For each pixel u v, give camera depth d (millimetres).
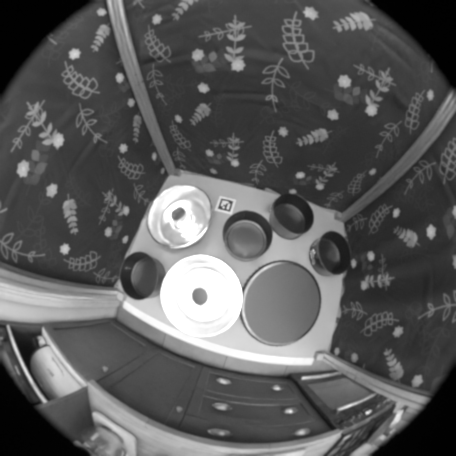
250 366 945
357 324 289
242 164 508
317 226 532
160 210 529
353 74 115
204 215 547
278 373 896
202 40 141
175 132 438
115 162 332
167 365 718
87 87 123
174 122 396
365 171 320
